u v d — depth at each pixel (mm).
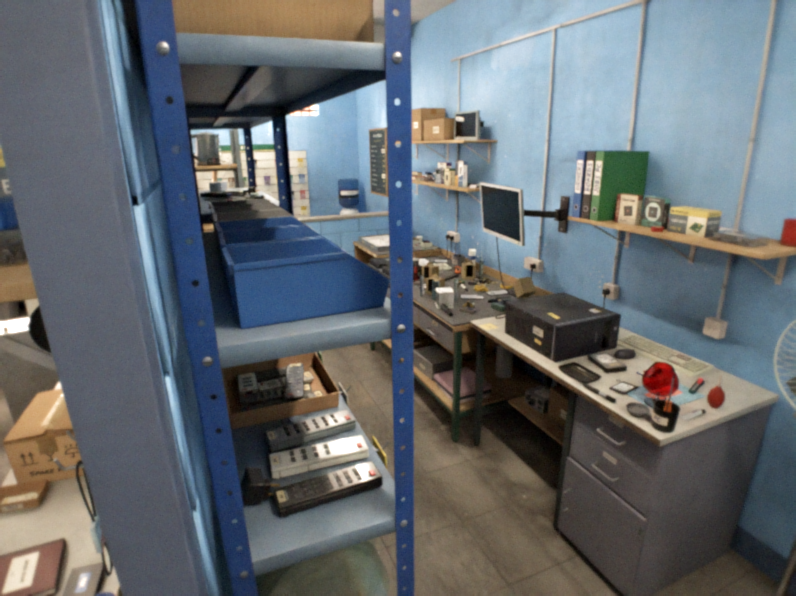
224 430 610
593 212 2205
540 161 2963
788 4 1596
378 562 2085
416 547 2162
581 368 2062
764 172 1766
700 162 2002
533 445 2889
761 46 1704
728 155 1886
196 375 576
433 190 4374
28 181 376
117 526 487
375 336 660
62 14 353
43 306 405
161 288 571
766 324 1837
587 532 1998
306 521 764
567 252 2853
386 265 3754
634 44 2214
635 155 2168
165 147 494
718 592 1877
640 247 2357
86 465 458
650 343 2250
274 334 615
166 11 460
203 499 713
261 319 640
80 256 406
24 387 2662
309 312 665
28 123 365
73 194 391
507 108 3194
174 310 714
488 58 3309
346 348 4329
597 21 2393
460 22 3569
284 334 614
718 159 1927
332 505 799
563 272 2910
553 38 2677
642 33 2150
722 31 1827
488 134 3443
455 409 2855
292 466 865
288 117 5755
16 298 503
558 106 2748
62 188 387
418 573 2026
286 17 564
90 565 1017
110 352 438
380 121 5347
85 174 390
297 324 648
